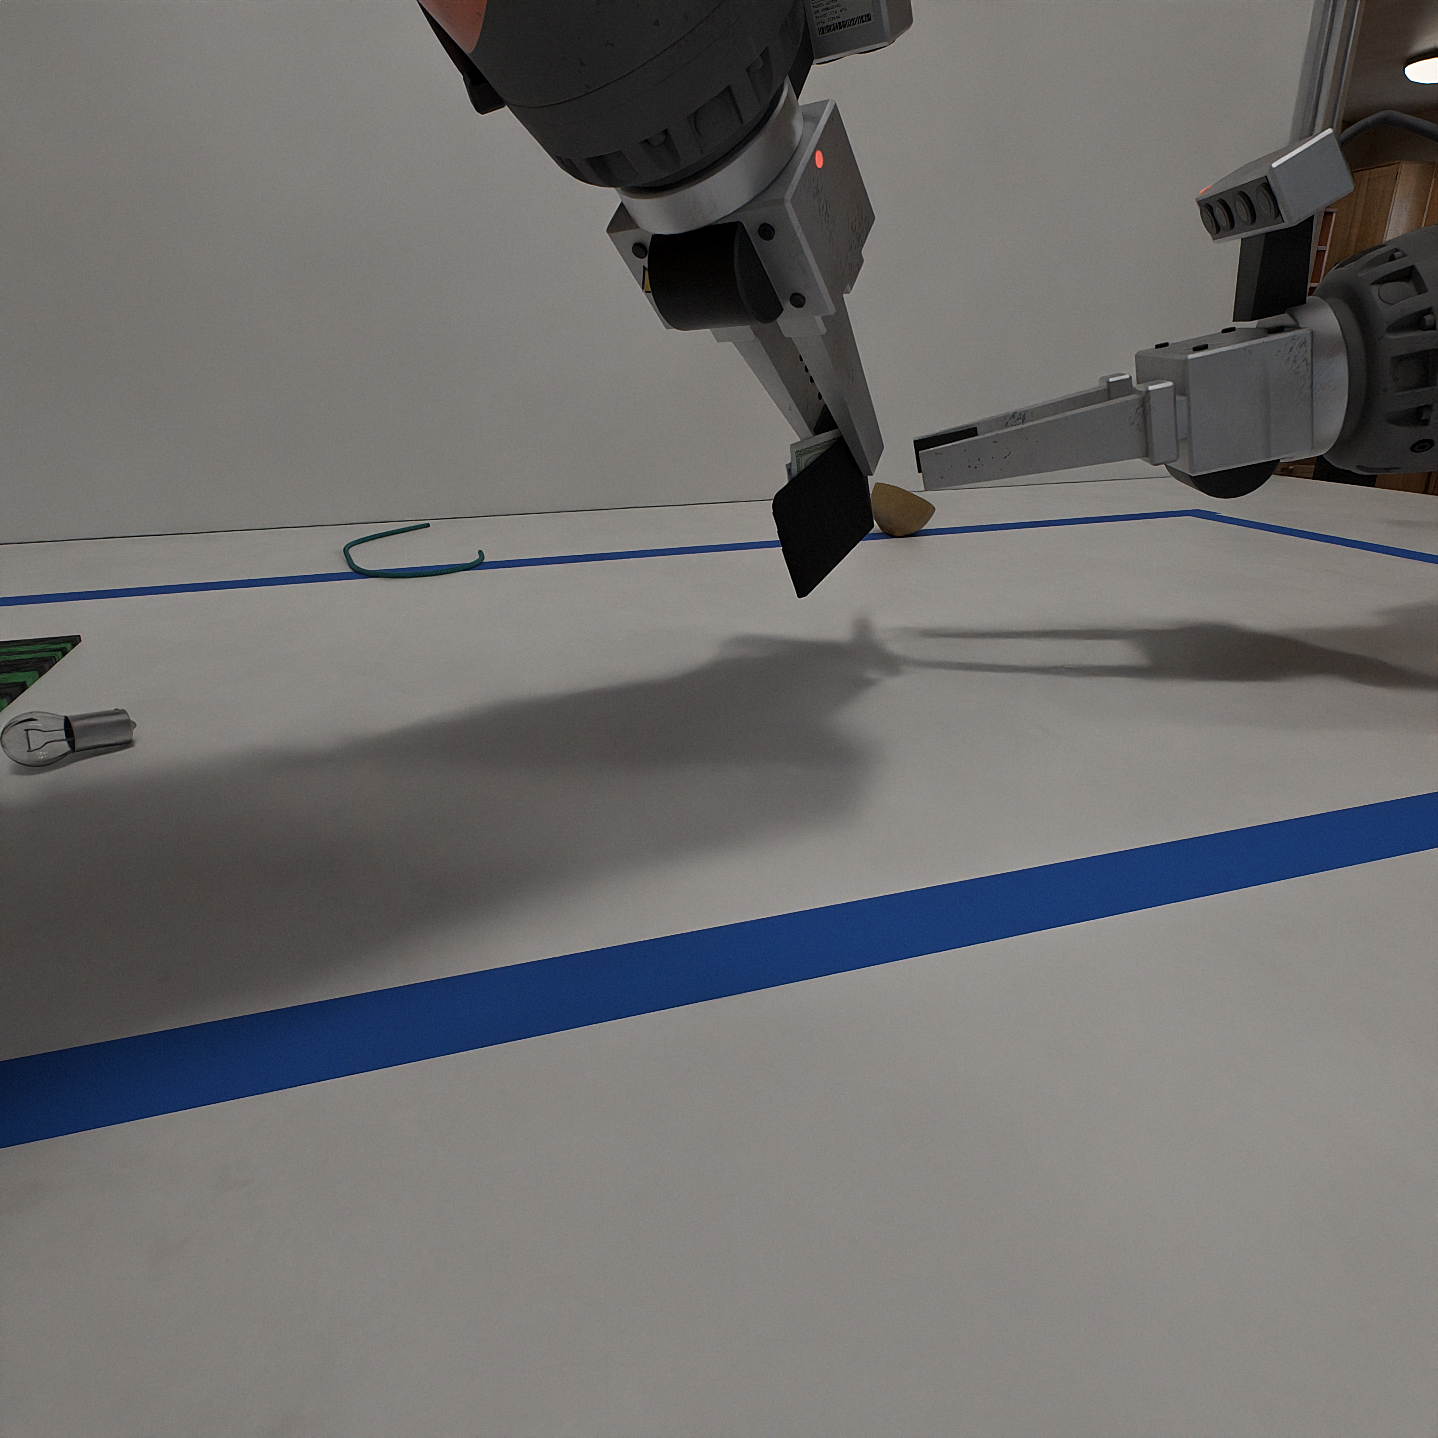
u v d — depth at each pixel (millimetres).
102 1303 164
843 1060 218
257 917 278
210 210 835
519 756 389
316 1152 195
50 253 813
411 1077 215
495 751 394
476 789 359
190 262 844
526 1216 179
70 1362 154
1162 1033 225
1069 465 420
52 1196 185
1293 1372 150
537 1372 152
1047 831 321
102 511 891
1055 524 898
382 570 741
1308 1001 236
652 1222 178
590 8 250
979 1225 176
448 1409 147
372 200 868
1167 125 1064
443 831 327
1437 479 2269
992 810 337
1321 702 435
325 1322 160
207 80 803
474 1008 237
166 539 889
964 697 448
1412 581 659
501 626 580
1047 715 424
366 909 281
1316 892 283
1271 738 396
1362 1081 210
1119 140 1053
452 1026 231
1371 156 6448
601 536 872
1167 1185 184
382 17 823
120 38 778
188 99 804
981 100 995
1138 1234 174
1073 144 1040
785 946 260
